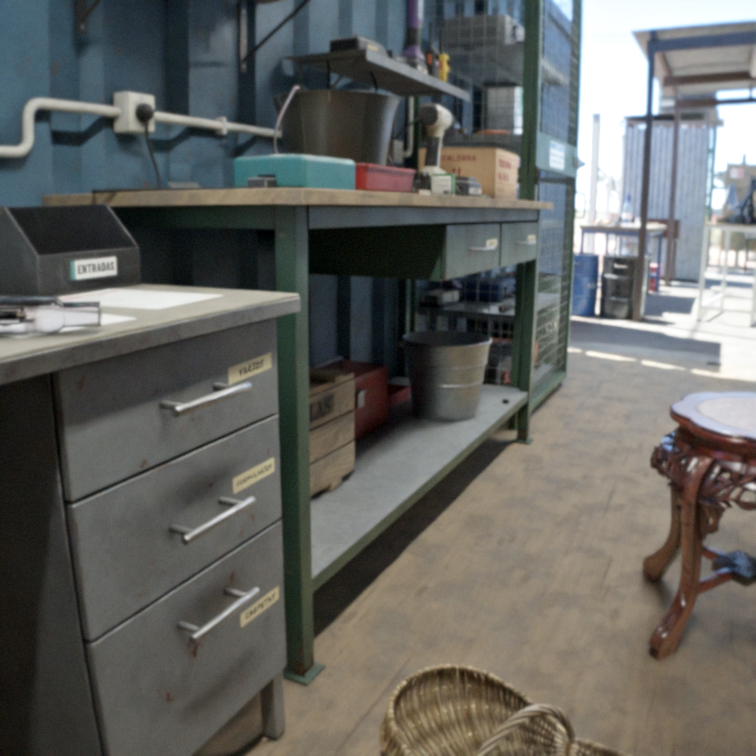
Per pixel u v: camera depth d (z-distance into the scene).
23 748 0.886
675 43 5.223
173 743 0.913
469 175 2.331
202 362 0.899
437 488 2.337
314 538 1.521
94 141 1.482
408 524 2.069
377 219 1.436
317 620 1.573
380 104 1.693
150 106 1.497
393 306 2.919
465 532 2.019
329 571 1.419
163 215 1.283
